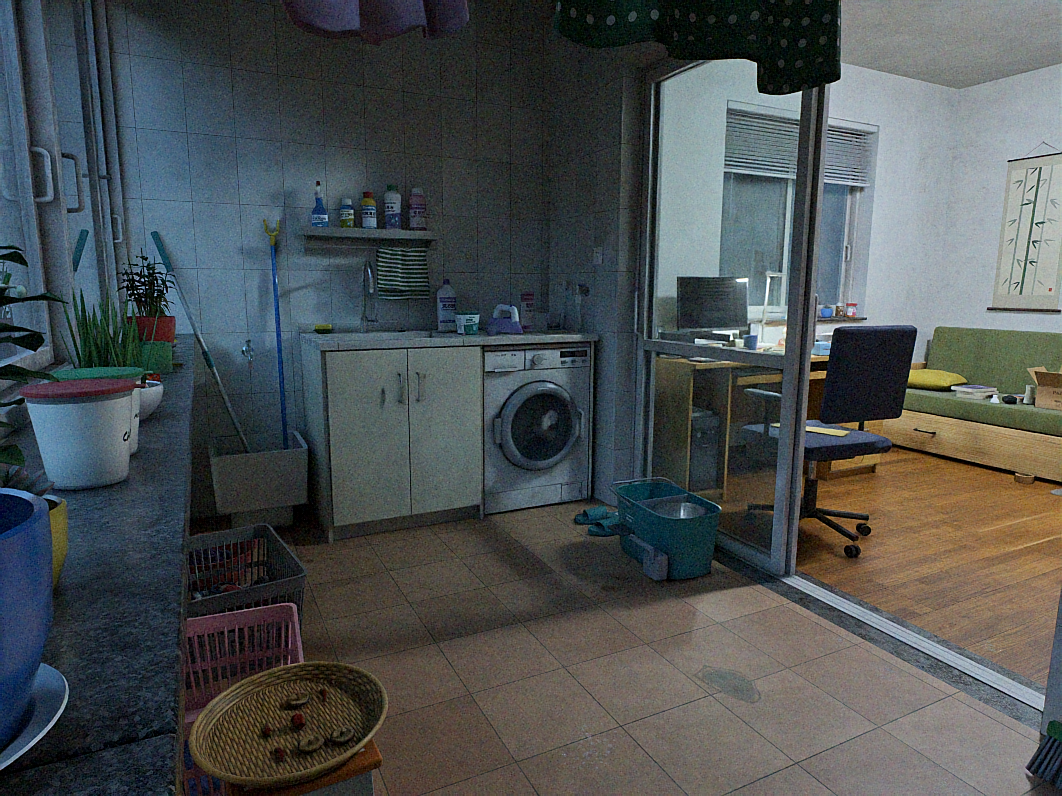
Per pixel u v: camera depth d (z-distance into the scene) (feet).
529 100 12.030
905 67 14.605
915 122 15.651
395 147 11.095
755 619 7.444
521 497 10.957
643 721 5.681
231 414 10.014
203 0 9.578
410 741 5.416
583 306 11.679
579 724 5.639
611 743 5.404
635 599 7.911
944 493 12.074
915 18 11.955
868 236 15.586
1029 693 6.068
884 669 6.471
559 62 11.843
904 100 15.373
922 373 15.353
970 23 12.157
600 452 11.503
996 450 13.476
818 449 8.910
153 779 0.975
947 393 14.828
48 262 4.979
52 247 4.976
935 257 16.715
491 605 7.745
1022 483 12.716
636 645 6.892
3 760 0.924
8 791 0.949
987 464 13.651
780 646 6.883
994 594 8.073
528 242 12.436
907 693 6.087
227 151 10.000
